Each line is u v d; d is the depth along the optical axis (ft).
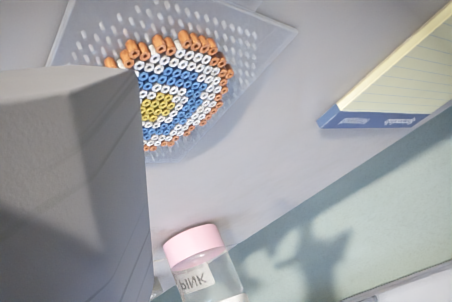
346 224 5.333
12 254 0.165
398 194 4.774
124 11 0.458
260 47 0.615
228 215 1.460
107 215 0.216
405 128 1.298
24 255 0.171
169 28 0.508
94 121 0.181
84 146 0.176
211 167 0.981
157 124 0.657
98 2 0.434
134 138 0.245
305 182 1.443
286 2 0.545
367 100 0.908
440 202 4.447
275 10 0.552
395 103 0.993
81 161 0.178
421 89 0.973
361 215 5.158
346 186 5.255
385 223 4.941
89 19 0.450
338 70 0.775
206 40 0.528
